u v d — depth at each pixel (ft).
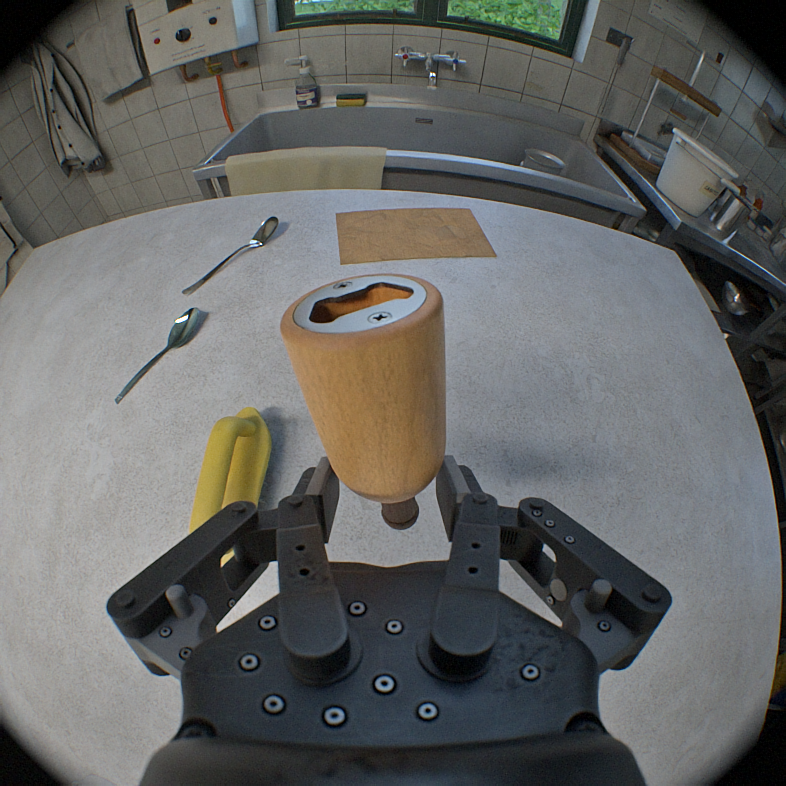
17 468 0.969
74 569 0.826
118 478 1.021
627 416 1.216
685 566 0.907
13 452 1.002
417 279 0.327
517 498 1.062
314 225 1.694
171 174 3.353
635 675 0.725
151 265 1.568
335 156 1.947
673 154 1.624
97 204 3.406
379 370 0.263
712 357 1.420
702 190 1.585
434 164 1.997
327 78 2.459
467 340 1.352
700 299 1.667
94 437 1.087
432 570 0.238
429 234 1.671
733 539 0.931
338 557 0.963
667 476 1.091
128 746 0.508
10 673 0.464
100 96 1.778
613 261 1.714
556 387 1.266
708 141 2.050
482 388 1.251
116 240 1.730
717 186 1.464
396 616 0.192
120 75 1.647
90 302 1.449
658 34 1.162
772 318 2.449
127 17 1.065
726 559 0.892
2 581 0.694
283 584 0.196
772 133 1.281
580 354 1.351
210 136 2.956
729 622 0.744
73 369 1.237
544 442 1.157
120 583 0.841
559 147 2.754
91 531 0.911
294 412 1.181
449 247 1.625
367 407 0.287
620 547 0.969
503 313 1.432
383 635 0.176
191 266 1.546
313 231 1.667
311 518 0.305
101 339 1.322
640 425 1.198
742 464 1.105
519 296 1.490
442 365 0.316
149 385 1.211
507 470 1.107
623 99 2.116
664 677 0.694
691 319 1.550
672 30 1.015
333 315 0.336
